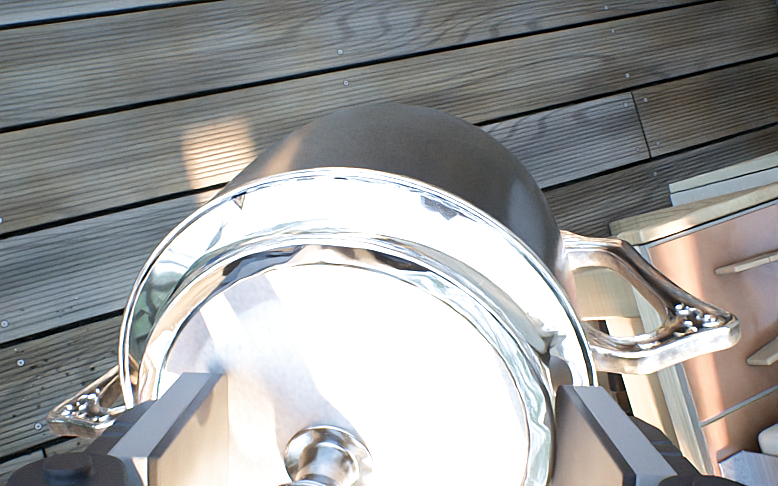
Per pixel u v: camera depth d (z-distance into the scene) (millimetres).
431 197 120
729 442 585
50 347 1065
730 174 1263
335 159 130
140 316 137
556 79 1457
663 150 1533
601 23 1518
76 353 1076
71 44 1128
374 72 1312
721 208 614
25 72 1099
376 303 119
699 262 598
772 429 570
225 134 1199
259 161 148
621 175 1486
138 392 132
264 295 122
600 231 1449
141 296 136
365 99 1299
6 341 1045
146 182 1144
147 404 119
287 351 121
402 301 118
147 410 105
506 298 122
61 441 1068
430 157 137
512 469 127
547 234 144
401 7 1349
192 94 1194
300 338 121
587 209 1444
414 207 121
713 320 131
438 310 118
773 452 561
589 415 108
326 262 117
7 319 1048
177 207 1155
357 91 1295
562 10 1484
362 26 1314
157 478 90
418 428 121
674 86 1567
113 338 1097
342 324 119
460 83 1375
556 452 124
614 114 1498
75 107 1119
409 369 120
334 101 1277
